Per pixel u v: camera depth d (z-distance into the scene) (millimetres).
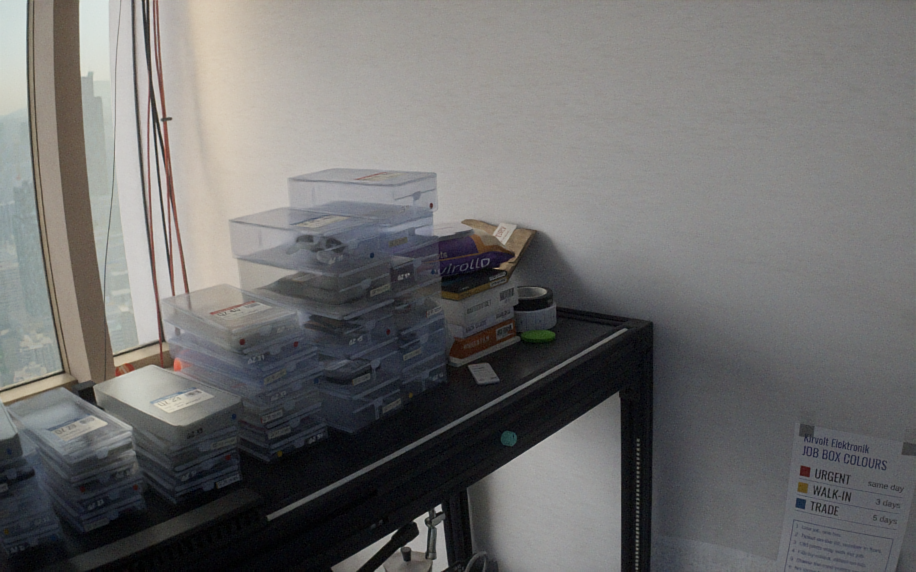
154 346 2291
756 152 1264
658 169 1362
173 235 2207
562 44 1422
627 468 1423
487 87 1523
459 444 1019
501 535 1696
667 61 1321
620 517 1517
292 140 1846
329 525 852
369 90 1688
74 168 1890
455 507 1677
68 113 1861
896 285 1171
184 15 2027
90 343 1948
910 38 1101
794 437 1298
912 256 1151
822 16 1169
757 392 1325
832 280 1227
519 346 1314
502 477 1664
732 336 1335
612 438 1498
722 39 1263
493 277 1309
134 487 790
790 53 1207
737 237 1304
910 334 1168
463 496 1695
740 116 1269
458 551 1698
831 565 1282
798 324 1269
